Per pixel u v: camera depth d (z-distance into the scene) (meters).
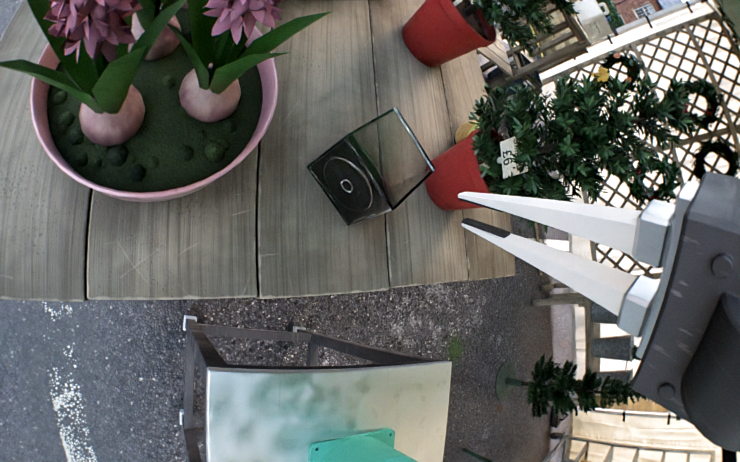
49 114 0.119
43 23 0.065
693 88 1.268
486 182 0.354
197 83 0.163
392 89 0.405
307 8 0.336
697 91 1.267
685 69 1.406
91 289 0.174
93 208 0.182
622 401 1.118
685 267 0.055
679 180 1.476
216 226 0.246
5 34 0.116
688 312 0.056
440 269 0.405
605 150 0.227
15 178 0.138
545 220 0.116
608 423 1.825
